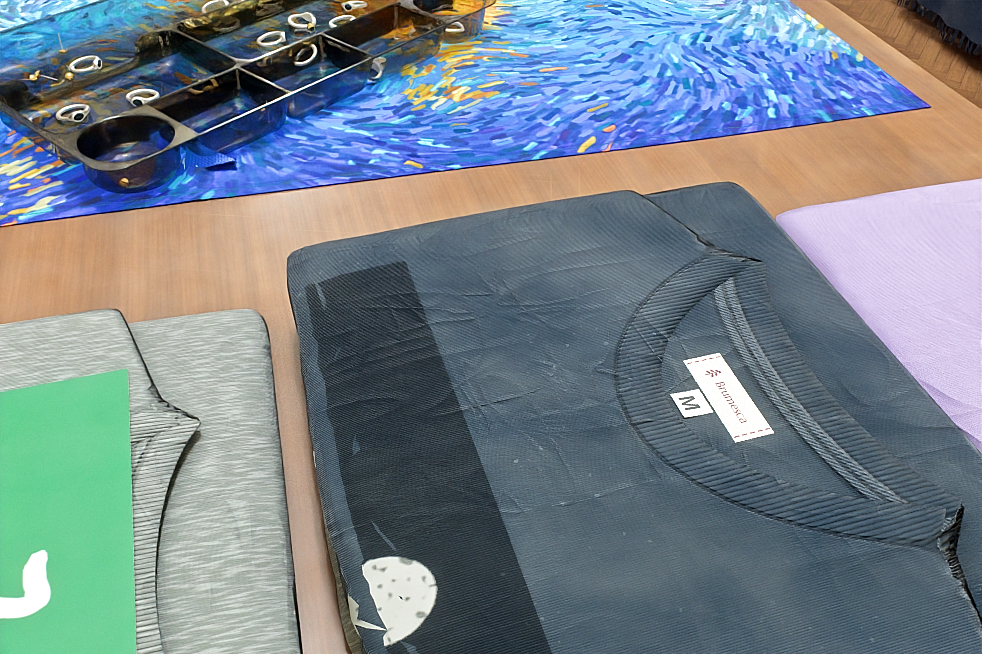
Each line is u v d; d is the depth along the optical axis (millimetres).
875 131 636
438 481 340
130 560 342
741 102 663
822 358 400
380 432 358
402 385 375
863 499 337
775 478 343
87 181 564
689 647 294
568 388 375
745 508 333
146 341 445
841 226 491
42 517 356
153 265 504
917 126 643
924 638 298
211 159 574
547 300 414
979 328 429
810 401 372
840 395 384
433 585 310
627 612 303
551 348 391
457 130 623
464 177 580
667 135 624
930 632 299
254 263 507
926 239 482
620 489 338
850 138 628
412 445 353
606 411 366
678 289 420
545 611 303
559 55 715
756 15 782
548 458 348
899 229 489
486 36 738
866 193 576
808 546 322
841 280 461
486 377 379
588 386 376
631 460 348
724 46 734
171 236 525
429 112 641
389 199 559
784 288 433
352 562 320
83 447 382
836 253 475
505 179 579
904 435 369
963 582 314
